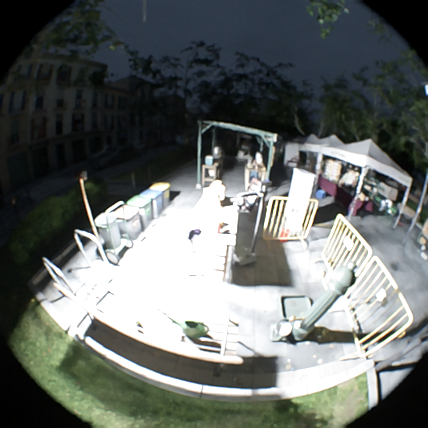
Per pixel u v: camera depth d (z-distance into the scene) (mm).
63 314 1093
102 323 1263
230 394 707
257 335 1425
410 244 2545
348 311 1354
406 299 1091
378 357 552
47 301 1041
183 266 2443
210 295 1975
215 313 1718
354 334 1011
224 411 527
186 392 703
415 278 1364
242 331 1485
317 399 442
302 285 2090
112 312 1120
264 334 1429
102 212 3547
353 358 773
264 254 2795
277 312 1706
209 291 2037
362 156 3030
